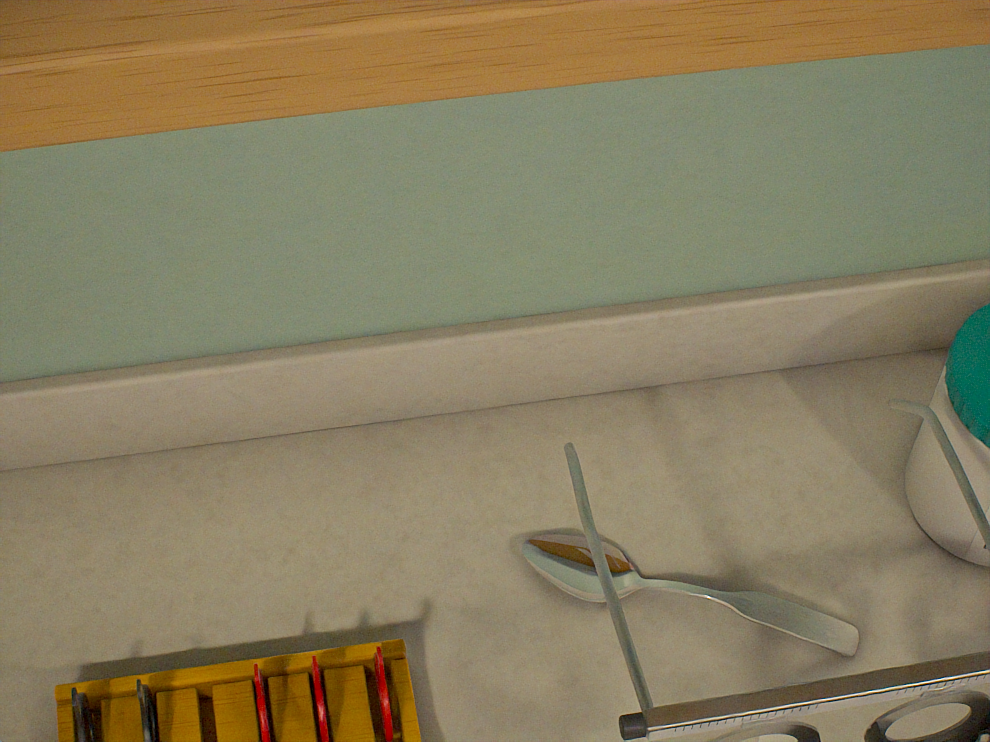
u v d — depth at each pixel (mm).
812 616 807
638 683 639
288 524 835
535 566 816
